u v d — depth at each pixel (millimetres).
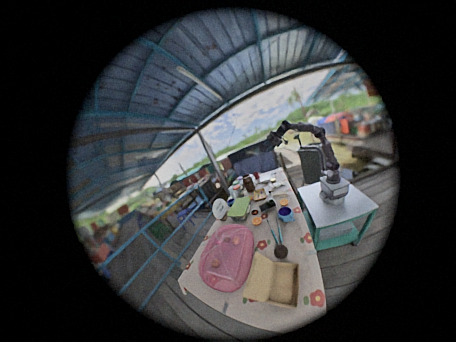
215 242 414
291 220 471
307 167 1371
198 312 380
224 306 182
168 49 421
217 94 1444
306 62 866
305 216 903
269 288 202
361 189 733
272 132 475
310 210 587
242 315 137
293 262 269
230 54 774
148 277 808
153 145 2375
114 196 4256
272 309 132
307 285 158
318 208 555
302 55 770
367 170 1080
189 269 402
